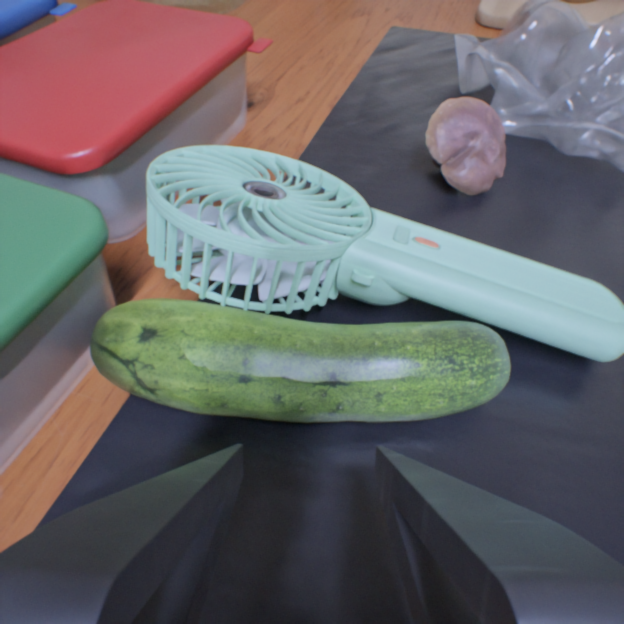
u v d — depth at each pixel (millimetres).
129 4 343
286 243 196
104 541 75
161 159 230
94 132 234
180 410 213
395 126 360
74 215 194
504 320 204
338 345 184
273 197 228
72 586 64
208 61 283
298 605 165
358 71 421
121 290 261
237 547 177
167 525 83
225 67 298
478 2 518
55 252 180
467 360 182
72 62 285
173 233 203
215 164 240
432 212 296
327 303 251
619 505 184
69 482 194
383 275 207
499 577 67
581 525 179
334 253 204
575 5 463
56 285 178
